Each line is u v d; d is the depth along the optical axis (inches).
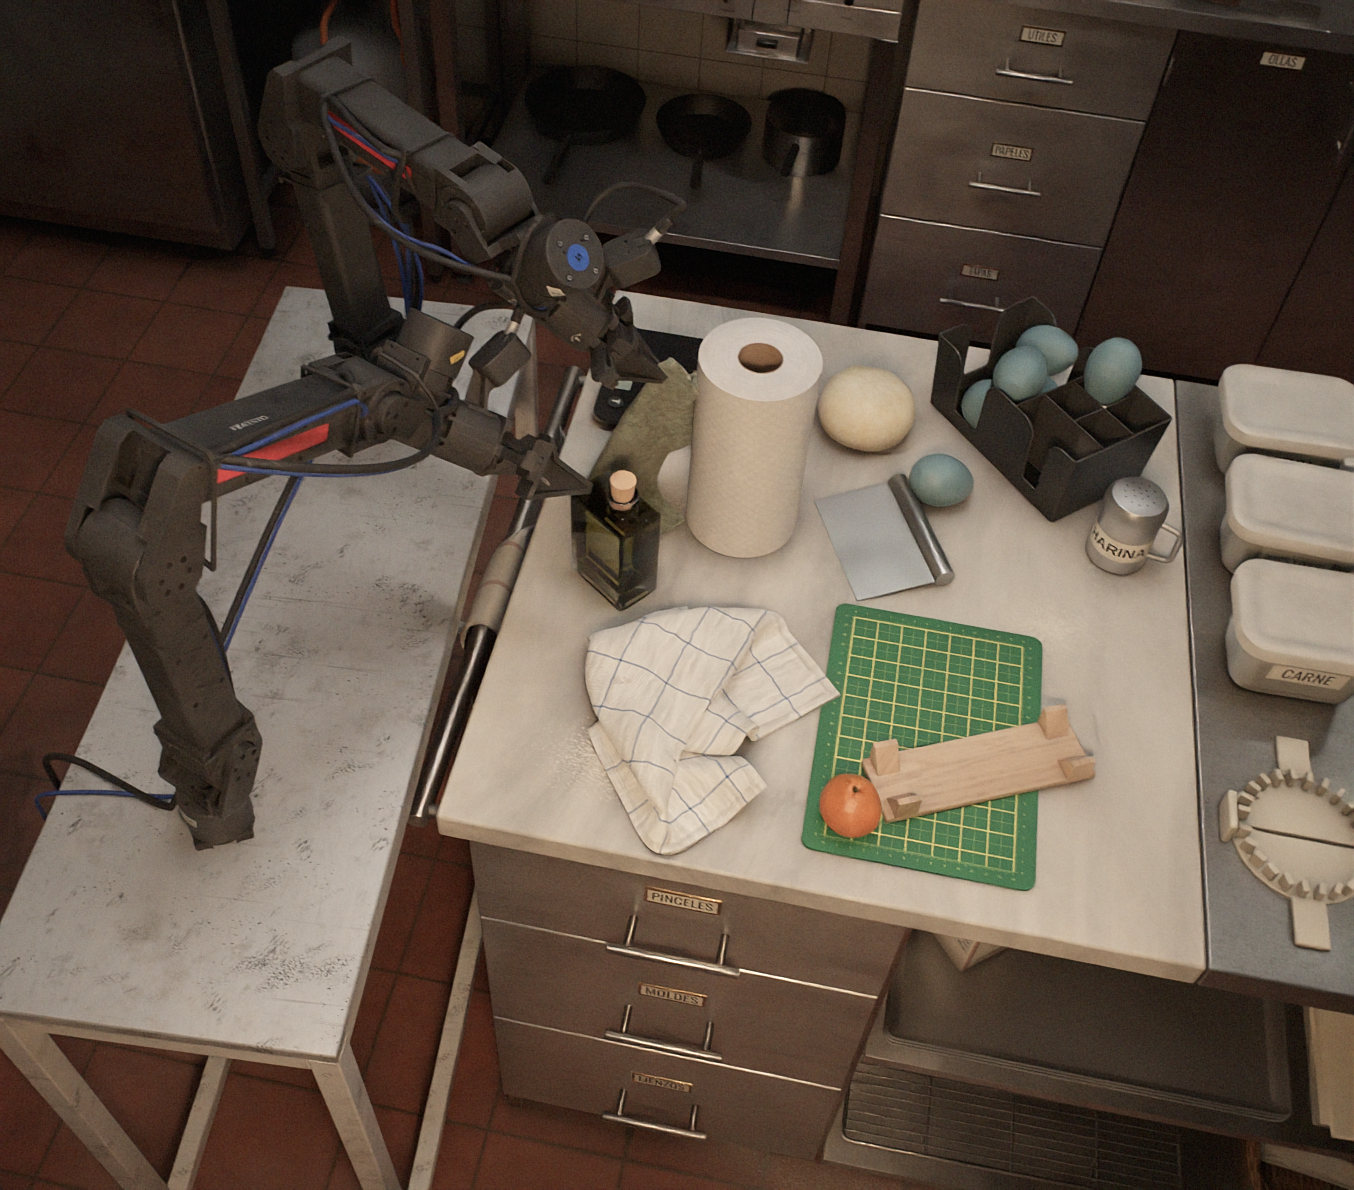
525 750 53.25
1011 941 49.84
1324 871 51.02
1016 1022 63.17
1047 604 58.79
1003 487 63.03
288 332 68.45
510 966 62.23
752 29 104.64
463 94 134.32
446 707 59.14
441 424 46.80
